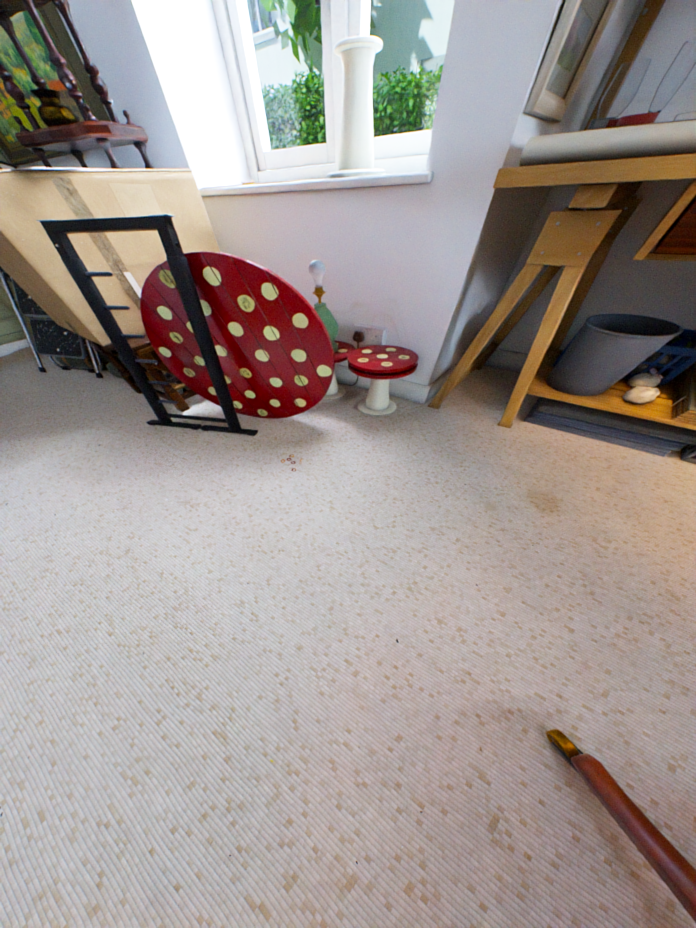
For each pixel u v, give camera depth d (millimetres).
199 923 410
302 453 1140
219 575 786
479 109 618
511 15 518
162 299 908
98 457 1174
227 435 1246
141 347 1080
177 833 469
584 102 800
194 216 1004
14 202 737
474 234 786
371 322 1176
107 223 720
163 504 978
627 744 521
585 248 676
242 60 950
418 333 1105
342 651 644
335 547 833
